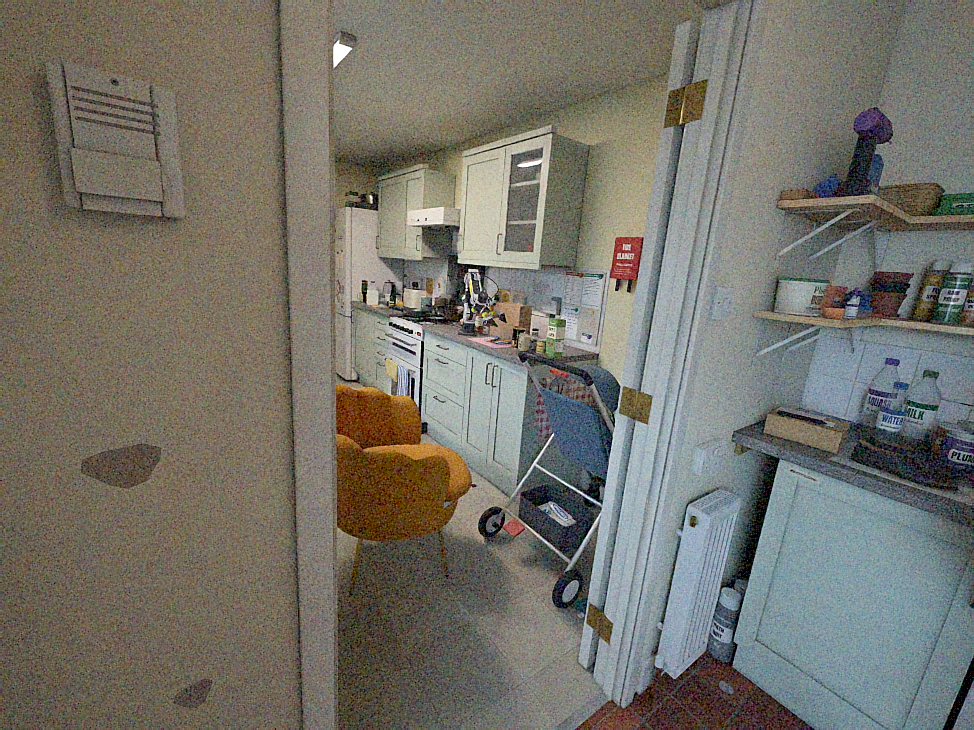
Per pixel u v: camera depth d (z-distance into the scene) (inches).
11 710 18.20
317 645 25.68
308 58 18.53
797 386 67.16
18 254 15.28
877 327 61.62
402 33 76.62
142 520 19.40
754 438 54.31
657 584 53.59
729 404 53.77
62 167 14.81
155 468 19.23
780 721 55.02
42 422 16.68
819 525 50.38
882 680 46.73
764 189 46.25
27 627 17.87
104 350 17.26
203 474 20.44
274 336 20.87
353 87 103.29
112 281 16.92
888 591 45.76
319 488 23.43
